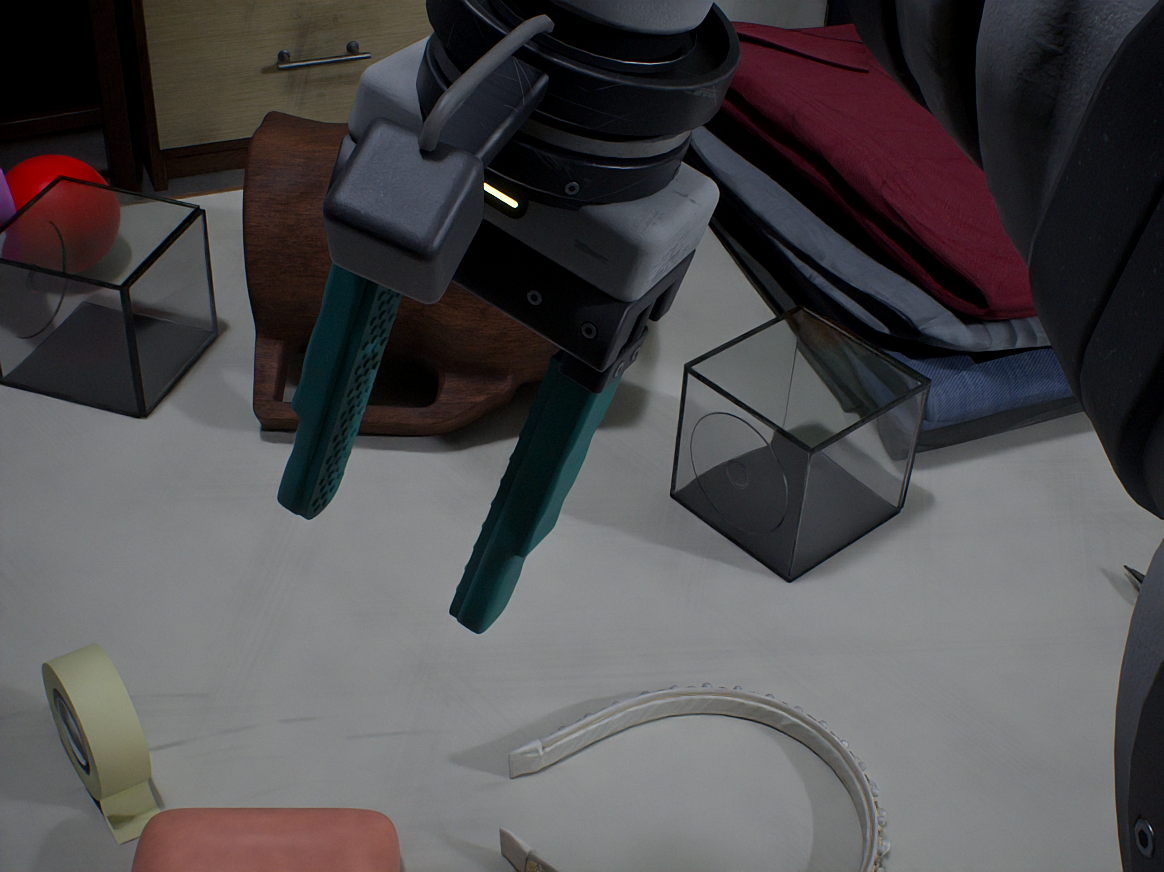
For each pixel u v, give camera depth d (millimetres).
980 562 766
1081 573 763
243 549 747
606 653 709
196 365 849
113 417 814
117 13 2371
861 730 683
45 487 772
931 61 180
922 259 810
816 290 879
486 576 459
